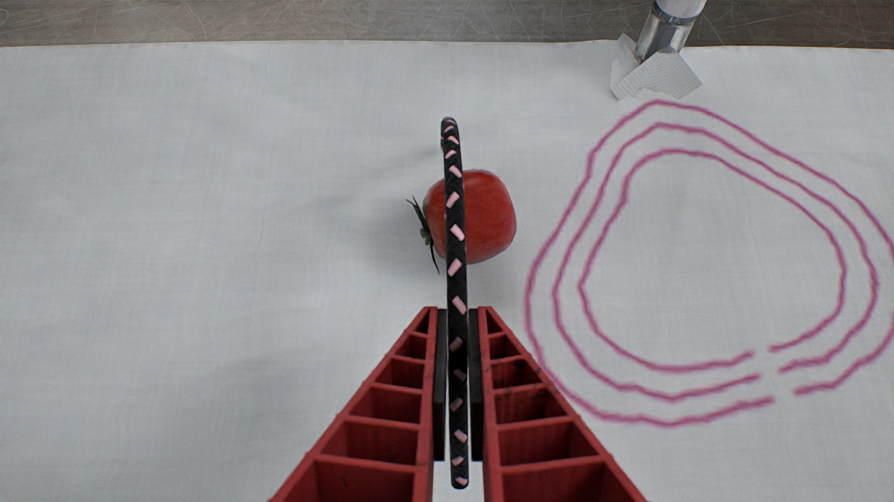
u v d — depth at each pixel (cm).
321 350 19.4
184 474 17.8
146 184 22.0
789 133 22.8
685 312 19.9
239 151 22.6
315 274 20.5
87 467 17.9
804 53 24.5
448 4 25.8
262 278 20.4
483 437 10.2
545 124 23.0
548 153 22.5
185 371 19.1
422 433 9.0
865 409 18.5
